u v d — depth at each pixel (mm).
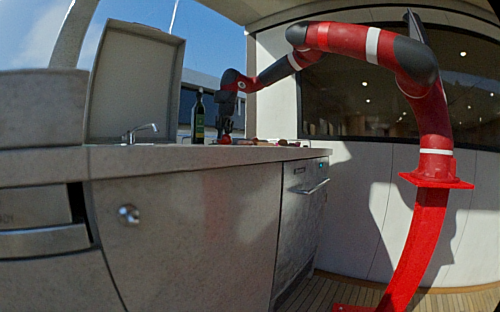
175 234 288
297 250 738
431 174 338
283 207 582
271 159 469
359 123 4664
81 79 151
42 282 100
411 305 499
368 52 337
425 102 349
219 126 783
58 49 453
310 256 948
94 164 175
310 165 751
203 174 331
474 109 1319
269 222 521
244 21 1415
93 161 173
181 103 3315
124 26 613
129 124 790
